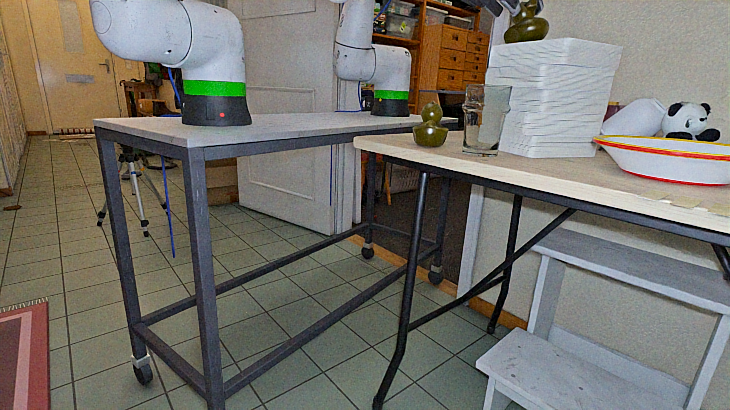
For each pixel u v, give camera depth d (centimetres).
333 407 101.3
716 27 85.1
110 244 194.9
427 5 353.7
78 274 163.7
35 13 509.0
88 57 556.9
